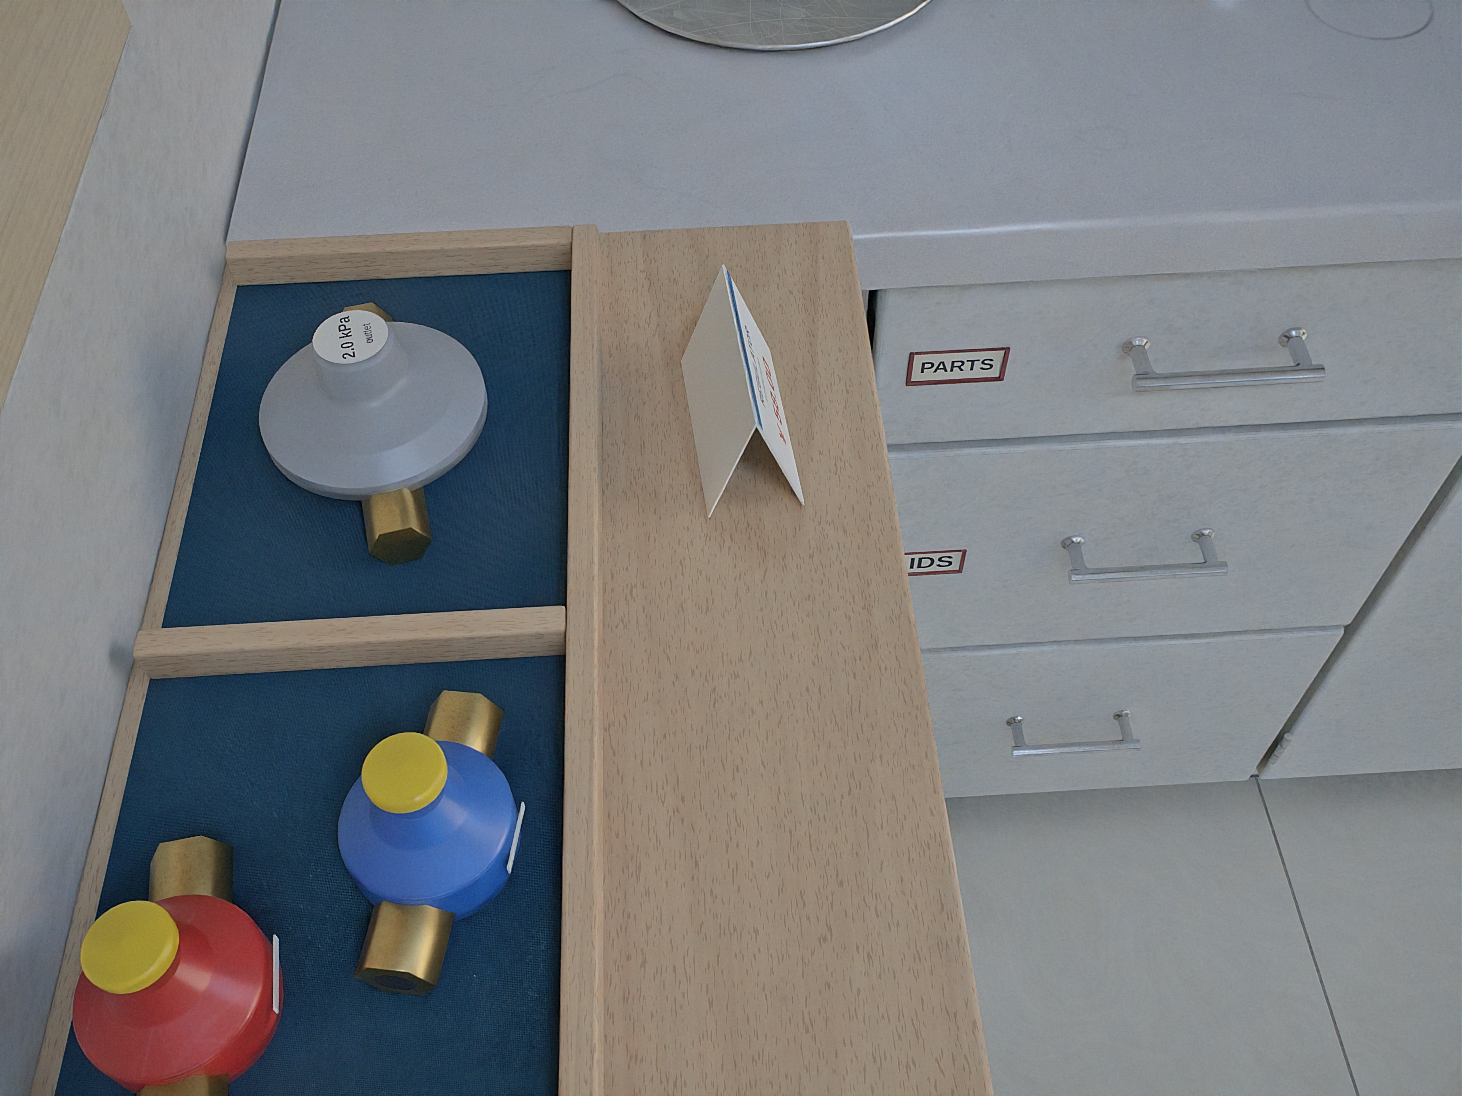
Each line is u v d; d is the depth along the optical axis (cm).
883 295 76.8
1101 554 98.8
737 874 47.2
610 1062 43.6
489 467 57.7
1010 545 97.2
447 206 72.5
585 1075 41.2
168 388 58.0
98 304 51.6
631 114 77.0
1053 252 72.6
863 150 74.9
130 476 53.6
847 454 58.3
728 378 55.3
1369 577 103.5
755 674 51.9
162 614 53.9
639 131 76.1
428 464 54.1
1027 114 76.5
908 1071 43.3
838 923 46.1
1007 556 98.3
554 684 51.4
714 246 66.1
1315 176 73.1
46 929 45.1
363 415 53.7
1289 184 72.7
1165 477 91.9
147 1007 39.9
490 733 48.1
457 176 74.0
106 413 51.8
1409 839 141.2
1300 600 105.6
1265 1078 127.5
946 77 78.6
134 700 51.6
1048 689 114.6
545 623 50.8
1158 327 80.1
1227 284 77.6
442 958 43.7
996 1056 128.9
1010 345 80.6
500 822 44.6
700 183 73.4
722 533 55.9
